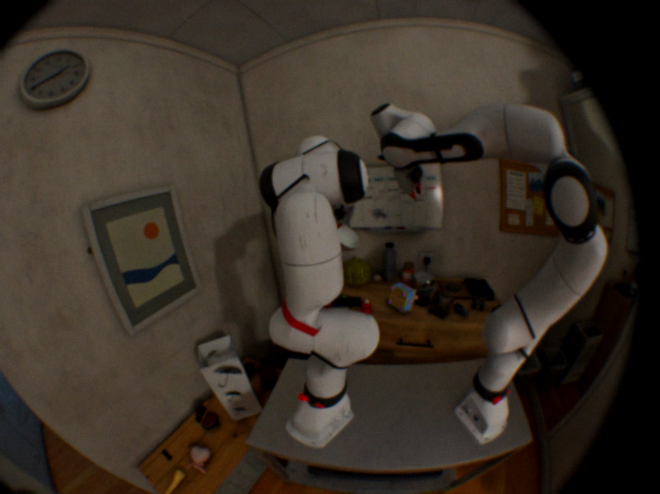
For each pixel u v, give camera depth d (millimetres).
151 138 647
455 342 641
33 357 274
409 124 335
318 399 464
